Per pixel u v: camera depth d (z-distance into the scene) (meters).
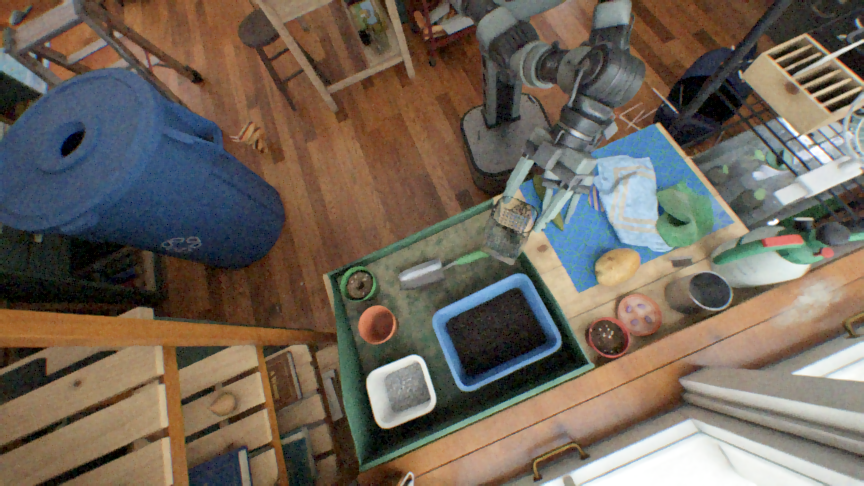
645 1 2.044
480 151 1.585
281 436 0.807
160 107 1.178
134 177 1.090
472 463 0.655
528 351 0.744
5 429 0.487
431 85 2.087
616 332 0.704
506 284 0.737
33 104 1.254
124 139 1.121
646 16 2.007
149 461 0.441
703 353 0.655
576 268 0.816
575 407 0.658
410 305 0.846
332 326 1.688
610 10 0.781
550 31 2.081
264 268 1.852
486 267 0.848
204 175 1.347
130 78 1.217
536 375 0.752
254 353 0.690
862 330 0.608
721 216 0.804
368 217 1.856
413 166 1.918
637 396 0.649
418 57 2.178
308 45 2.370
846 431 0.349
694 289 0.758
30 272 1.321
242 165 1.661
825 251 0.559
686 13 1.971
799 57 0.695
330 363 1.113
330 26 2.399
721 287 0.685
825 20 1.587
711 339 0.661
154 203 1.199
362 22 2.007
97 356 0.771
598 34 0.795
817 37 1.640
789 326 0.648
